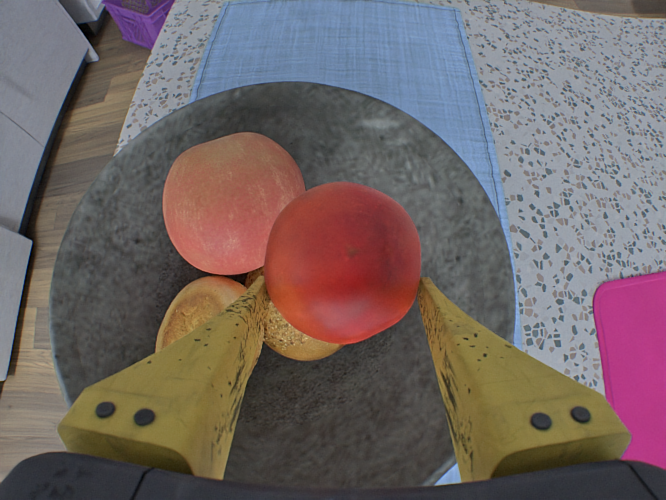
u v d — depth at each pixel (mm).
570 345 248
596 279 263
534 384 74
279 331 213
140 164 225
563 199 285
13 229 1129
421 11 354
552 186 288
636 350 243
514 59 335
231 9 357
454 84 319
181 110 227
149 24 1363
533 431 61
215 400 79
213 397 78
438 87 317
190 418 67
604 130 310
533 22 360
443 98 313
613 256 269
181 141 233
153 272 233
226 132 240
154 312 228
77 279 198
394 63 326
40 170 1333
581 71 336
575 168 295
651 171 297
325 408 216
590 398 67
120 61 1549
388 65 324
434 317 116
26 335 1131
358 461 183
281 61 327
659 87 335
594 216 280
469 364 85
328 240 110
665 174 297
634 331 248
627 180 293
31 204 1292
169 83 323
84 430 59
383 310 115
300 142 245
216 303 196
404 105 310
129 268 223
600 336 248
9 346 1061
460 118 306
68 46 1323
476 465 69
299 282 112
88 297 201
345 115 234
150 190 231
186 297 208
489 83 322
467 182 208
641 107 324
